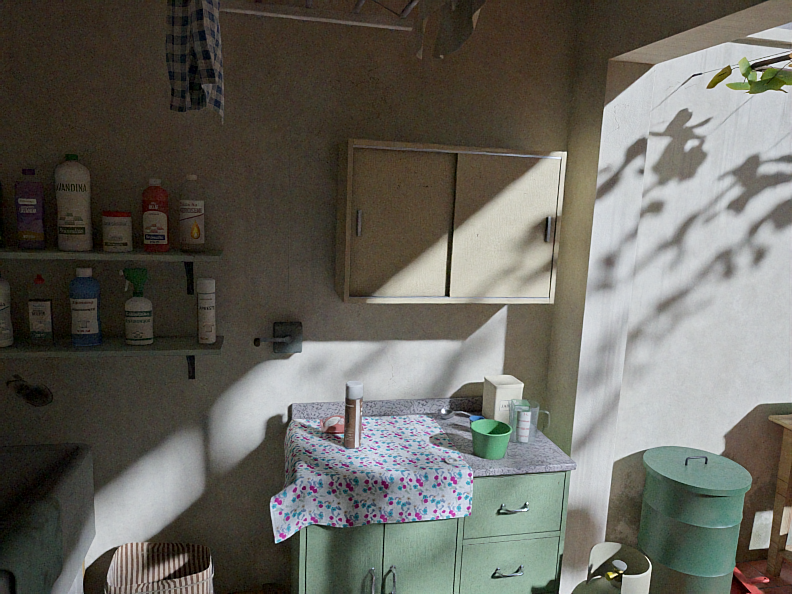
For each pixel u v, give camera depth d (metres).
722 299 2.779
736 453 2.952
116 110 2.095
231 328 2.312
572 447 2.447
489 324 2.545
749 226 2.743
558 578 2.207
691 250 2.698
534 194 2.192
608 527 2.861
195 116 2.154
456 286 2.188
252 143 2.212
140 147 2.132
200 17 0.923
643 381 2.762
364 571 2.029
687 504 2.475
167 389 2.299
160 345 2.131
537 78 2.406
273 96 2.200
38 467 2.106
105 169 2.120
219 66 1.145
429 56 2.298
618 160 2.272
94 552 2.346
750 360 2.874
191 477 2.378
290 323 2.317
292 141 2.242
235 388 2.355
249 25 2.141
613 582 2.075
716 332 2.804
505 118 2.405
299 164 2.262
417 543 2.055
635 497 2.865
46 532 1.648
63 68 2.038
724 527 2.460
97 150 2.104
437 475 1.990
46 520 1.660
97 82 2.068
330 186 2.301
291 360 2.385
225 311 2.296
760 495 3.032
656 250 2.659
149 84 2.104
